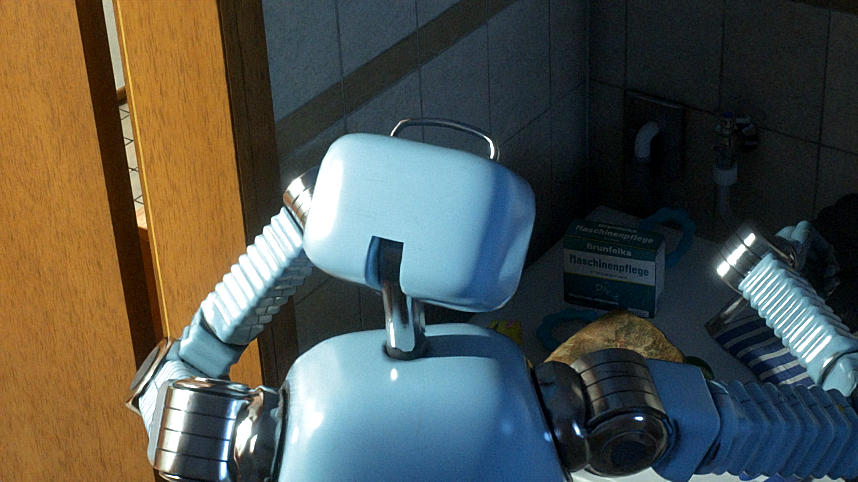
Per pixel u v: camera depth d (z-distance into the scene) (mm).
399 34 2144
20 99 2087
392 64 2150
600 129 2602
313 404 1539
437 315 2410
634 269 2304
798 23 2307
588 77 2567
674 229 2525
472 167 1488
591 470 1625
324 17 2011
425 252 1484
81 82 1988
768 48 2354
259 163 1939
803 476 1713
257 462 1579
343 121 2101
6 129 2137
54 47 1992
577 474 2086
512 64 2386
